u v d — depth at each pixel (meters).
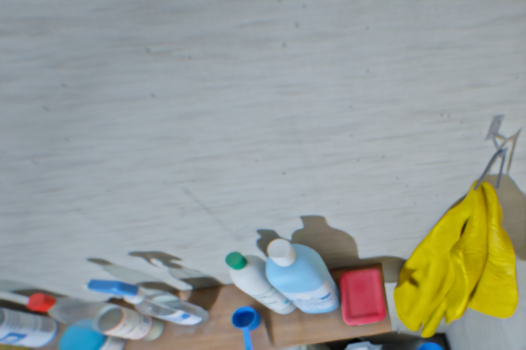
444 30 0.295
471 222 0.502
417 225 0.646
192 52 0.279
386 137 0.408
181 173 0.412
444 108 0.379
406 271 0.823
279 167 0.429
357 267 0.792
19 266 0.559
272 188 0.468
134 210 0.466
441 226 0.586
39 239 0.496
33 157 0.354
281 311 0.713
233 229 0.554
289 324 0.730
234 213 0.511
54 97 0.297
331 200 0.519
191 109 0.330
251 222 0.543
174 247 0.580
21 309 0.731
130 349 0.706
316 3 0.259
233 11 0.255
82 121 0.323
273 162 0.419
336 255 0.721
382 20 0.279
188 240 0.565
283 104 0.341
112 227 0.496
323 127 0.378
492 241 0.502
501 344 1.108
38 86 0.286
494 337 1.169
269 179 0.448
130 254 0.579
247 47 0.282
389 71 0.324
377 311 0.672
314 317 0.737
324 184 0.477
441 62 0.324
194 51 0.279
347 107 0.357
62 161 0.365
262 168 0.426
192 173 0.415
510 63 0.337
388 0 0.265
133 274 0.654
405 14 0.277
